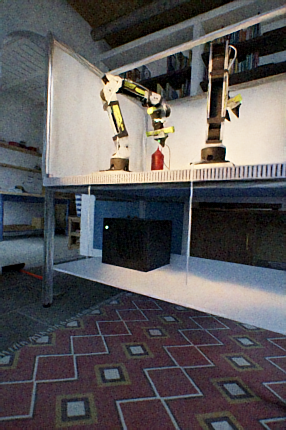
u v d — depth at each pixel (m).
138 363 0.864
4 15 1.804
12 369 0.801
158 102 1.186
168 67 2.285
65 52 1.374
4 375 0.772
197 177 0.771
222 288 1.088
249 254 1.751
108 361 0.866
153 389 0.741
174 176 0.817
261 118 1.624
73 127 1.463
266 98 1.605
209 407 0.681
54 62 1.319
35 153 4.401
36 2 2.024
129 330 1.096
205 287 1.092
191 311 1.339
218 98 0.900
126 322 1.172
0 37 1.788
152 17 2.312
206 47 2.159
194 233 1.965
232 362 0.893
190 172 0.785
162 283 1.123
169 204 2.235
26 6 1.950
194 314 1.302
